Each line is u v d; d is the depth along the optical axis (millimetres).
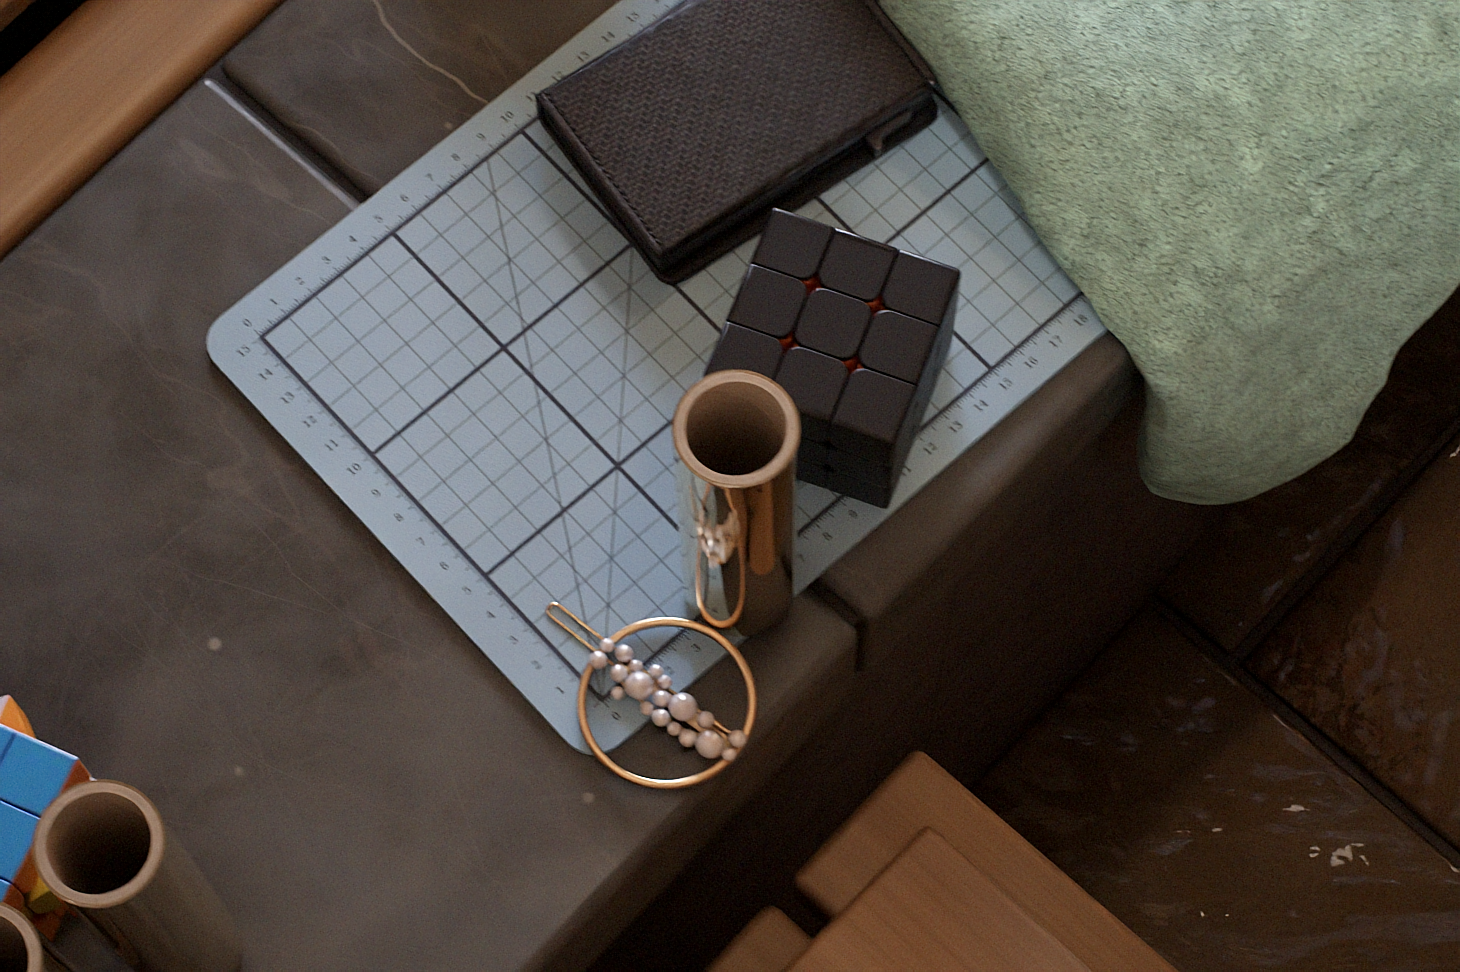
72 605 946
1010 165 965
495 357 967
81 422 964
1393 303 1017
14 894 866
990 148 969
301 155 994
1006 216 980
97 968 910
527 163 987
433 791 926
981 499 955
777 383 902
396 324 970
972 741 1360
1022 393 961
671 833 925
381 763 929
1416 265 1005
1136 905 1443
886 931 951
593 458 956
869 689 1086
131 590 947
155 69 1003
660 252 958
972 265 975
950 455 955
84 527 953
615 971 1078
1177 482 1065
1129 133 952
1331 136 951
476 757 929
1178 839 1453
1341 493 1504
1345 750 1465
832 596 947
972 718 1315
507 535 948
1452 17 951
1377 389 1054
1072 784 1461
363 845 921
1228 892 1445
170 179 990
